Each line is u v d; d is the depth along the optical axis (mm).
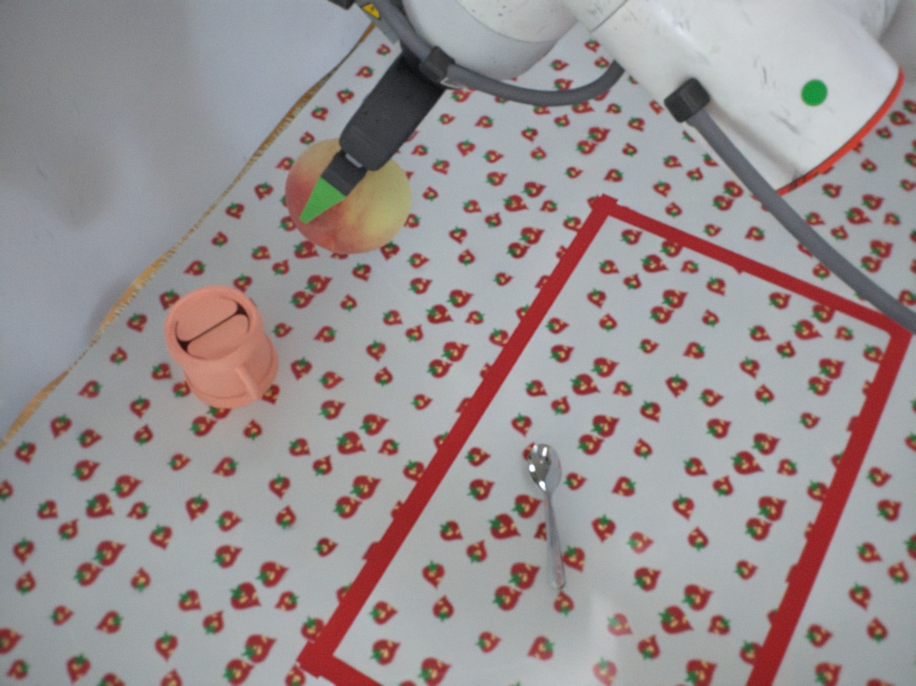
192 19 871
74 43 752
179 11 848
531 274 982
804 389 910
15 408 898
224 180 1035
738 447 880
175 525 848
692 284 973
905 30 402
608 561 826
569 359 930
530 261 991
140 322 958
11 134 740
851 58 350
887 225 1009
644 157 1061
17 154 755
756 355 930
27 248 807
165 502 859
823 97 349
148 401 912
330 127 1091
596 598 810
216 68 938
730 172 391
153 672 783
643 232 1008
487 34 402
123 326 956
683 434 887
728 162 354
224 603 812
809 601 806
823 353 930
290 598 813
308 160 601
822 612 801
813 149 357
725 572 820
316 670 782
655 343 938
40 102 755
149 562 831
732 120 363
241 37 955
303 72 1095
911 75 422
